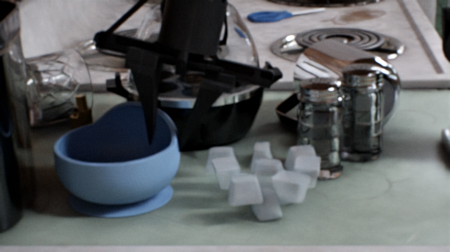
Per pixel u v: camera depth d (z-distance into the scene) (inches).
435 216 33.33
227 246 30.47
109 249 30.51
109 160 37.21
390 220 33.13
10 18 32.50
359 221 33.12
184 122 38.89
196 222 33.41
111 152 37.34
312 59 42.41
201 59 34.44
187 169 38.12
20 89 33.97
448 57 37.42
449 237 31.76
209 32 33.33
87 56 53.25
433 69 49.57
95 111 45.44
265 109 45.00
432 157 38.61
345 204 34.50
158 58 33.69
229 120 39.32
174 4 33.18
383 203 34.49
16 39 33.51
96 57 53.52
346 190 35.69
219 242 31.88
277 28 59.04
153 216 33.99
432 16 77.44
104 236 32.56
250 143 40.73
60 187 36.74
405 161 38.28
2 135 32.08
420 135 41.04
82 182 33.34
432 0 76.94
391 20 60.19
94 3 64.14
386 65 40.38
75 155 36.48
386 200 34.73
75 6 59.50
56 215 34.30
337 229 32.57
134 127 37.13
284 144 40.50
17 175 33.33
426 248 29.96
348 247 30.17
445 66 49.21
